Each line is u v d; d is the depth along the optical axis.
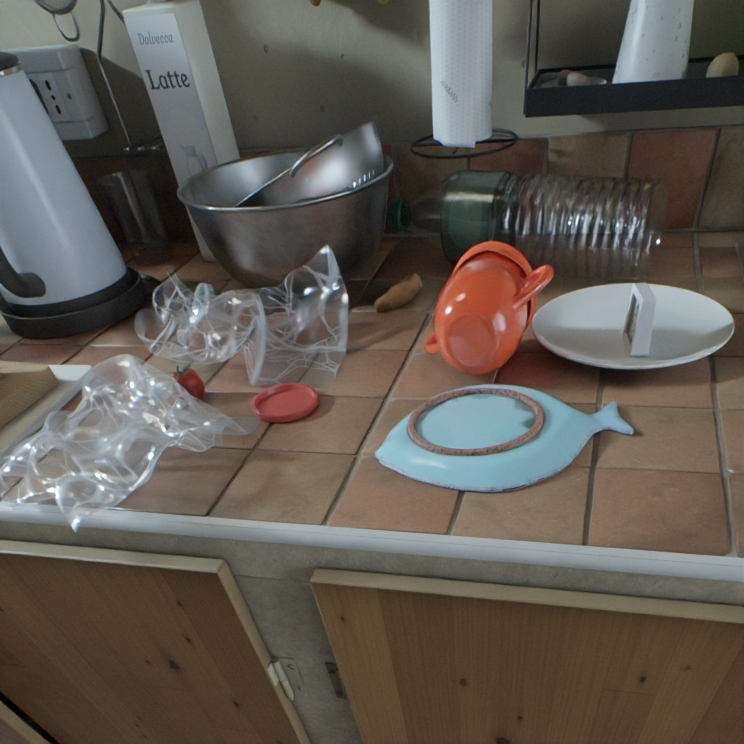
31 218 0.633
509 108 0.716
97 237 0.685
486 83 0.641
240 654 0.574
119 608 0.553
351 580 0.462
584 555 0.412
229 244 0.654
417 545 0.435
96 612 0.567
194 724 0.724
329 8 0.680
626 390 0.537
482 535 0.429
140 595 0.529
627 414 0.512
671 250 0.731
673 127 0.700
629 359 0.553
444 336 0.526
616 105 0.615
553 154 0.732
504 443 0.463
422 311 0.679
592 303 0.629
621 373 0.556
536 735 0.581
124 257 0.875
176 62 0.667
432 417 0.502
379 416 0.545
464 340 0.523
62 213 0.646
